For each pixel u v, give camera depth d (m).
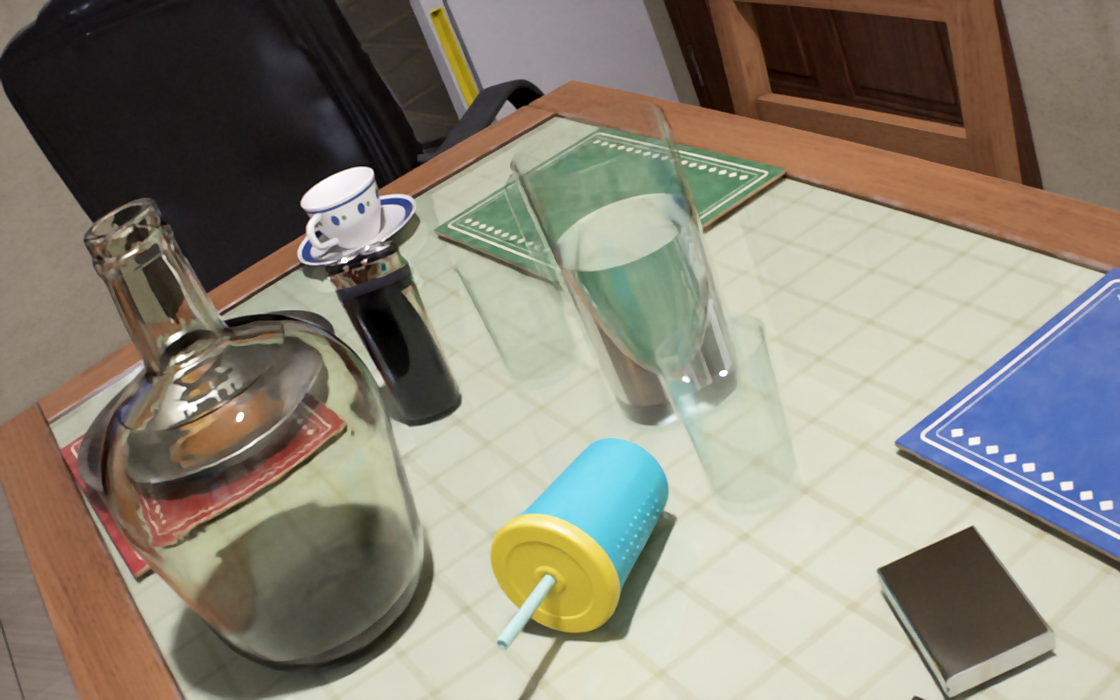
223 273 1.847
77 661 0.926
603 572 0.728
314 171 1.688
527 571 0.757
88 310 3.178
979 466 0.750
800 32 2.606
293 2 1.501
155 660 0.893
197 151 1.698
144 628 0.934
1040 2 1.979
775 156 1.204
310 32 1.529
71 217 3.090
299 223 1.760
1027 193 0.991
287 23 1.521
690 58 2.995
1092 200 2.132
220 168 1.714
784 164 1.184
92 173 1.753
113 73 1.614
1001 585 0.656
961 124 2.327
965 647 0.631
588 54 2.503
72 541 1.081
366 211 1.347
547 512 0.744
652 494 0.789
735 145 1.256
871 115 1.376
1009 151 1.233
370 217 1.354
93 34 1.575
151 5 1.529
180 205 1.780
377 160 1.657
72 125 1.690
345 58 1.564
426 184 1.465
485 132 1.538
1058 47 2.002
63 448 1.232
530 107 1.555
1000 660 0.619
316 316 1.189
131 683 0.880
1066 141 2.110
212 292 1.436
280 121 1.633
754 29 1.496
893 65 2.403
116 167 1.738
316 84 1.583
